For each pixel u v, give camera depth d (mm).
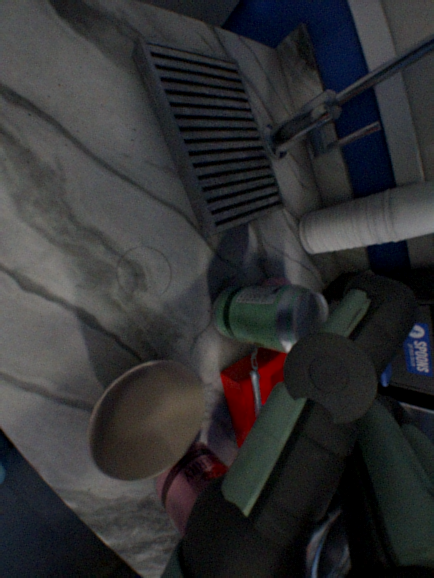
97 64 197
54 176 175
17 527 718
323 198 444
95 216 194
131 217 214
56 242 175
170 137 229
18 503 733
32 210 166
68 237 181
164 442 192
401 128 317
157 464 174
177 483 178
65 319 177
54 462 164
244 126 285
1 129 153
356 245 343
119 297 204
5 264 154
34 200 167
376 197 300
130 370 160
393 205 276
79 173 187
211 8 383
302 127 301
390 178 363
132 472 161
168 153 242
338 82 355
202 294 261
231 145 269
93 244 193
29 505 753
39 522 764
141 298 217
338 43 329
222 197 261
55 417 167
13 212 158
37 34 166
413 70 284
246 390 243
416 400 354
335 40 330
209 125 249
